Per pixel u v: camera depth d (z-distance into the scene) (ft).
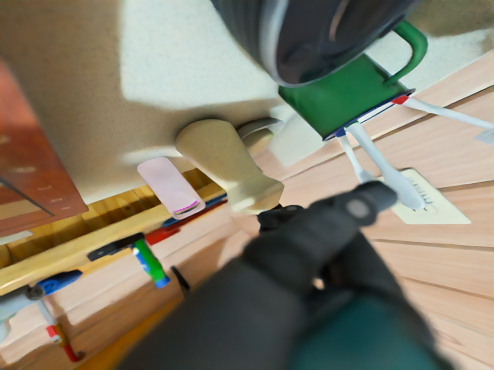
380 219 0.994
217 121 0.528
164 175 0.630
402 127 0.690
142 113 0.398
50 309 2.167
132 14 0.222
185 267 2.853
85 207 0.449
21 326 2.034
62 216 0.433
